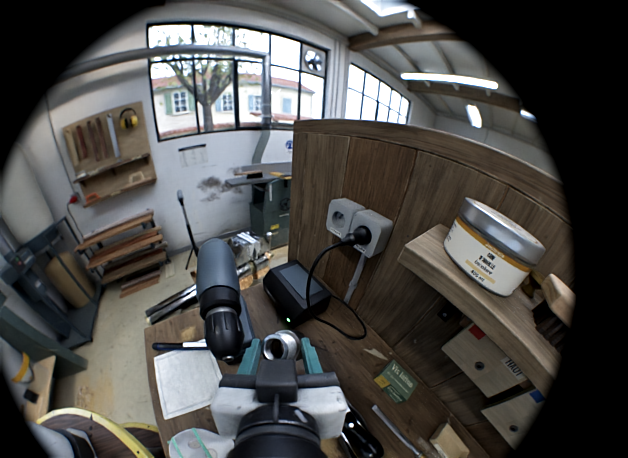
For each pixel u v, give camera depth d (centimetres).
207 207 196.0
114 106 78.7
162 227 178.4
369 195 32.2
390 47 102.2
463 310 11.1
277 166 179.8
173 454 17.0
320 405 11.1
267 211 179.3
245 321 33.0
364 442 18.4
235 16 66.4
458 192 17.2
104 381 84.4
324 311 45.4
